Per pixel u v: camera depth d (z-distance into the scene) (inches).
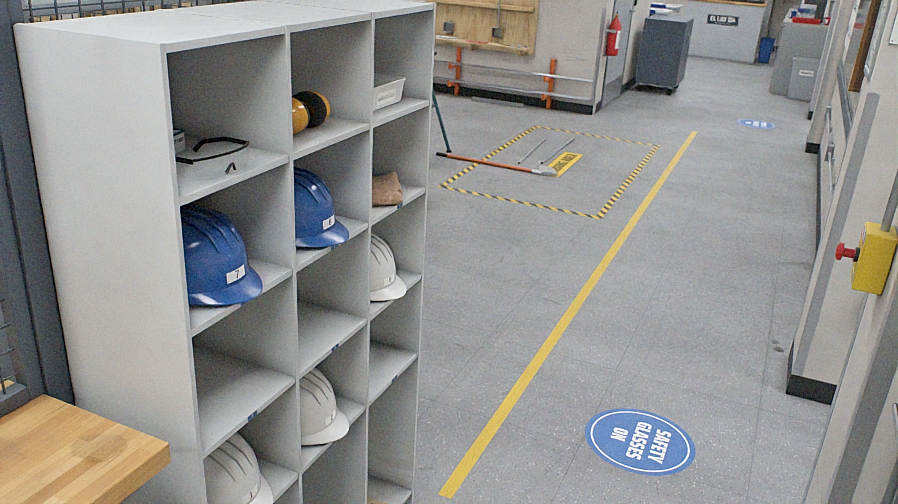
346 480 84.92
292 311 62.90
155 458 51.26
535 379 131.35
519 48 317.41
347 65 66.78
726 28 490.33
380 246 79.53
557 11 315.05
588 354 140.10
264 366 66.51
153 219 48.55
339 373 79.77
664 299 163.09
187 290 53.98
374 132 82.19
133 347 53.81
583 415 122.33
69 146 49.47
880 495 63.79
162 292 50.56
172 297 50.32
